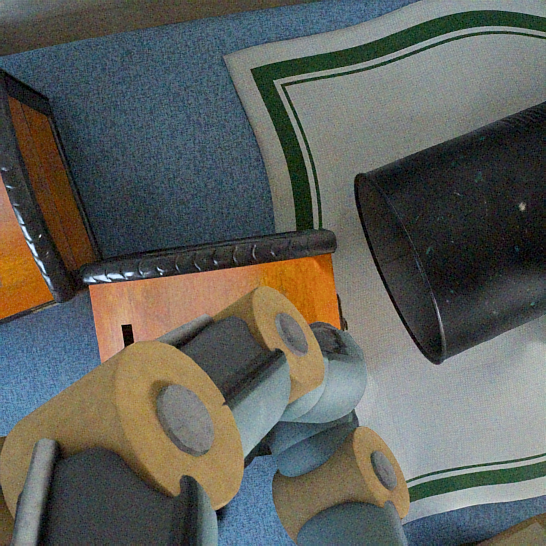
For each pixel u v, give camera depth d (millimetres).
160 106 393
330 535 96
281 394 74
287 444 105
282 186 397
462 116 398
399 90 396
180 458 52
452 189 307
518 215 300
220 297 297
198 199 397
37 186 319
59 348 399
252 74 392
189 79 393
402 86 396
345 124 397
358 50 394
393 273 397
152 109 393
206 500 52
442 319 305
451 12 395
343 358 92
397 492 105
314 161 397
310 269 305
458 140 331
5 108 298
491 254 300
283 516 103
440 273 299
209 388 61
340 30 392
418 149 398
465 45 397
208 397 60
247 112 394
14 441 56
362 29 393
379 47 394
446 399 409
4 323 391
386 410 408
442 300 301
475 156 315
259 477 409
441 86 397
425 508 412
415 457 411
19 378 399
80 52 389
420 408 409
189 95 393
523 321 329
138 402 52
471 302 305
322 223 400
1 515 59
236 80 392
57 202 346
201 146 395
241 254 294
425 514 412
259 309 79
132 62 391
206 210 398
